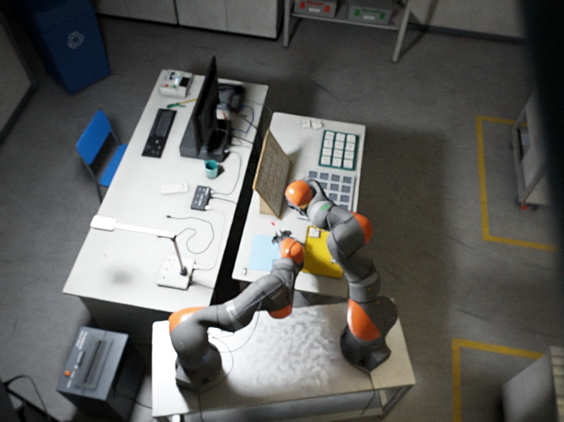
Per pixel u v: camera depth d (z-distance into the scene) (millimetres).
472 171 4312
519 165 4147
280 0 4959
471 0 4991
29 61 4876
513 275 3773
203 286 2808
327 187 3202
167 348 2591
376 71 4971
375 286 2234
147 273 2840
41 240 3796
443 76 4963
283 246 2605
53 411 3131
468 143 4487
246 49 5085
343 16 4948
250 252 2937
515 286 3723
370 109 4681
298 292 3633
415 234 3942
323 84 4844
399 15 4987
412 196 4145
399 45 4876
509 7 4982
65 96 4633
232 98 3574
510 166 4357
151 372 3286
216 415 3154
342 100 4734
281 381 2519
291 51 5093
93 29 4360
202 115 2931
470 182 4246
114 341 2843
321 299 3610
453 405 3237
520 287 3720
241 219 3962
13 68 4316
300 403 3211
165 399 2452
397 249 3861
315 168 3302
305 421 3022
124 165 3259
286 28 4934
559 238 141
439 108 4717
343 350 2596
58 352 3335
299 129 3487
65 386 2697
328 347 2623
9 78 4285
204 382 2503
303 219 3073
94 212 3950
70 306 3516
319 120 3541
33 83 4616
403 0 5037
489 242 3925
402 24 4689
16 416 2223
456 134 4542
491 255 3861
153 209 3079
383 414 3070
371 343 2435
